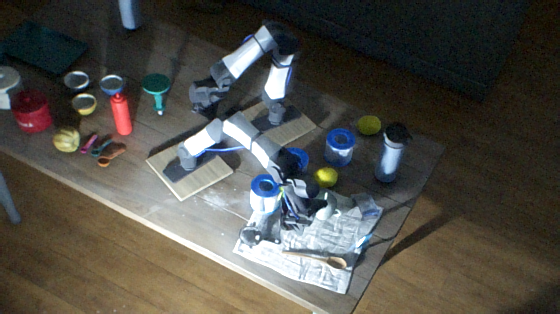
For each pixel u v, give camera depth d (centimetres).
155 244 309.2
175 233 217.9
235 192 230.1
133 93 253.2
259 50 214.8
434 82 392.0
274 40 213.2
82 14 276.9
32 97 234.0
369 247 221.8
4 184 286.2
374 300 302.6
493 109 383.9
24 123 233.6
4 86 235.8
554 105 390.6
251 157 240.1
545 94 395.5
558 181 355.8
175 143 240.6
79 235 308.3
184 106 251.8
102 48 266.1
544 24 435.1
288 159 189.7
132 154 235.7
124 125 236.6
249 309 294.0
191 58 267.7
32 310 284.2
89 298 289.9
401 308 301.5
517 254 325.2
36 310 284.3
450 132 369.9
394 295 305.1
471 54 367.5
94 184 226.5
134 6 264.1
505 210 340.8
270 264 214.2
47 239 305.4
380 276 310.5
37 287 290.7
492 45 357.2
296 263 215.4
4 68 241.0
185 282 299.0
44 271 295.6
